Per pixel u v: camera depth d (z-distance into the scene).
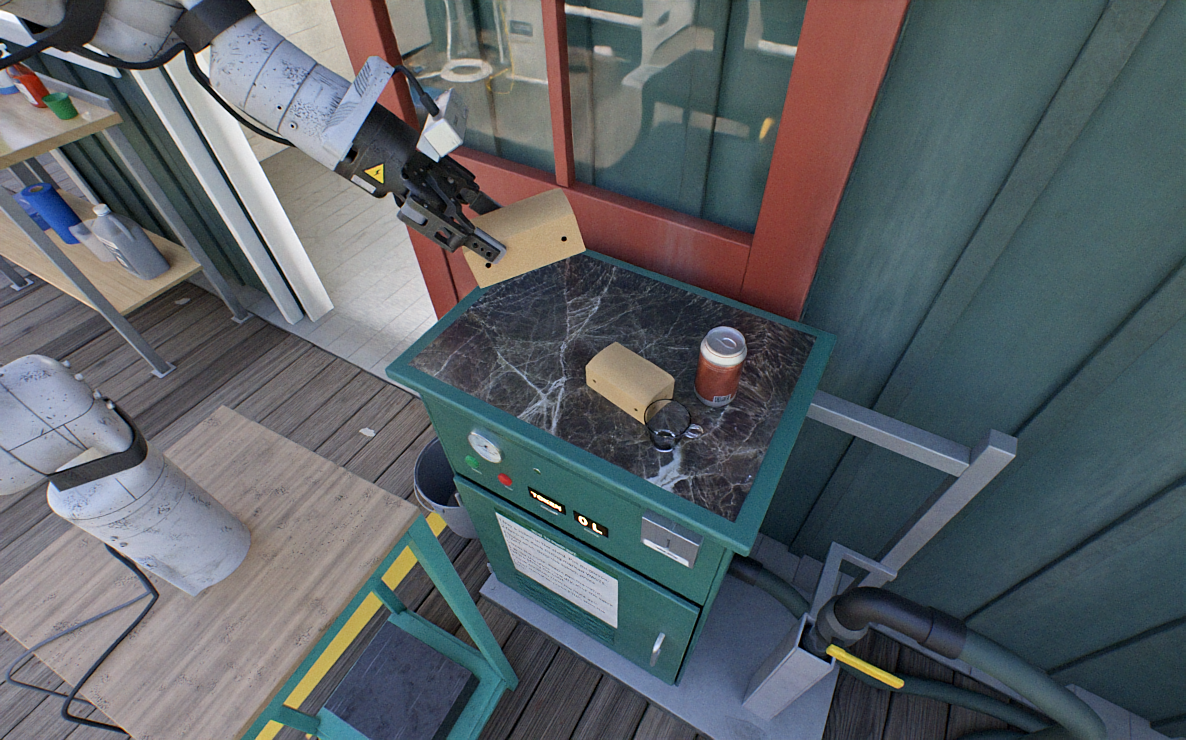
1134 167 0.718
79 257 2.257
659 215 1.065
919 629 0.796
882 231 0.939
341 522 0.718
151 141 2.099
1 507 1.866
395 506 0.733
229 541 0.658
